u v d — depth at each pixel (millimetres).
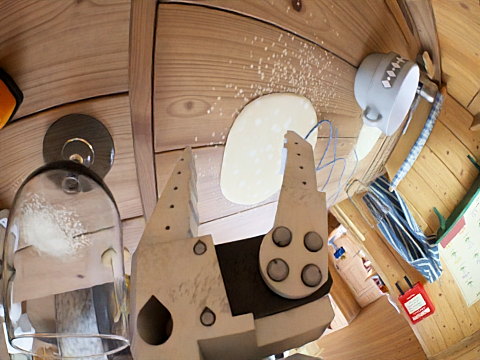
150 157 175
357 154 409
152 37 108
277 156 261
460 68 194
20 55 66
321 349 1381
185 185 87
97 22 92
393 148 632
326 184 429
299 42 158
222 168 228
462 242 469
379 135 419
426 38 217
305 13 136
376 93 183
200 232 300
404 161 609
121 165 187
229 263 59
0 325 58
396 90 155
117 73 128
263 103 191
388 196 960
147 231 72
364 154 438
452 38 130
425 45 254
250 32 135
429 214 695
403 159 629
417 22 190
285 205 61
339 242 4029
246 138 213
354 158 416
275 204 358
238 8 116
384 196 920
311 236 52
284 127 229
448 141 524
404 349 933
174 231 71
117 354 909
